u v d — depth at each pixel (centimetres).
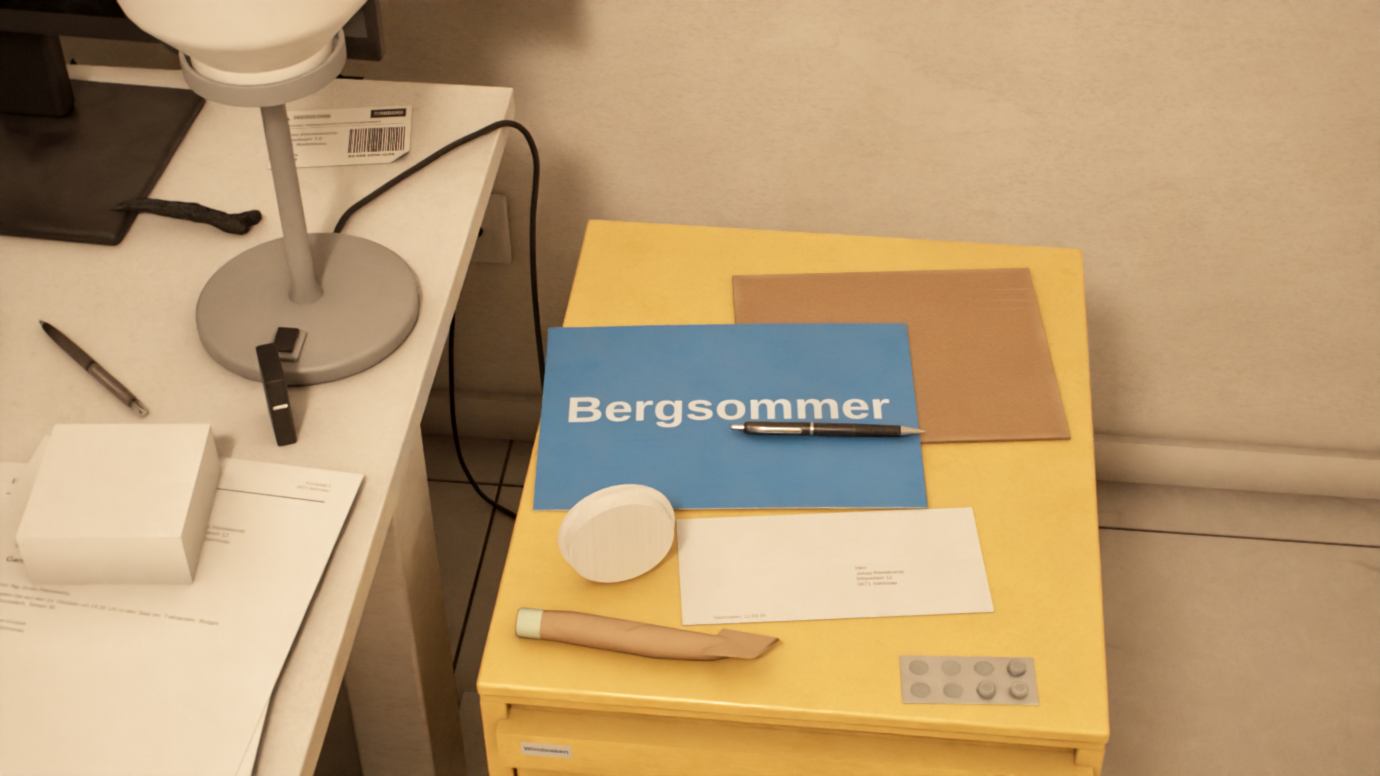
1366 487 223.5
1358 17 185.8
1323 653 208.0
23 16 139.6
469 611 213.3
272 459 126.7
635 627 131.7
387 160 150.3
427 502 148.1
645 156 205.1
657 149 204.4
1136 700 203.6
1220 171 198.9
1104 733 127.9
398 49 199.5
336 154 151.0
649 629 131.5
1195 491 225.6
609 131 203.5
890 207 206.1
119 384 130.8
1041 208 204.2
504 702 132.5
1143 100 194.3
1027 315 157.9
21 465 125.0
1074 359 154.5
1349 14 185.7
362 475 124.1
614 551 135.0
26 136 151.1
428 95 156.9
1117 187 201.5
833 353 154.4
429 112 155.1
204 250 142.5
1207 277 207.8
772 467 145.3
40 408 130.3
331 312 134.4
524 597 136.7
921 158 201.7
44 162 148.6
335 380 132.0
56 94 150.9
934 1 189.5
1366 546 219.4
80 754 108.3
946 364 153.7
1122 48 190.7
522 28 196.3
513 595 136.8
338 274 137.4
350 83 158.2
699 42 195.3
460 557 218.9
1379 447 220.9
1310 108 192.9
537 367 226.2
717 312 158.9
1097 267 208.5
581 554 134.3
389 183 146.8
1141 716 202.0
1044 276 162.0
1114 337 214.5
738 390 151.4
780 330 156.5
